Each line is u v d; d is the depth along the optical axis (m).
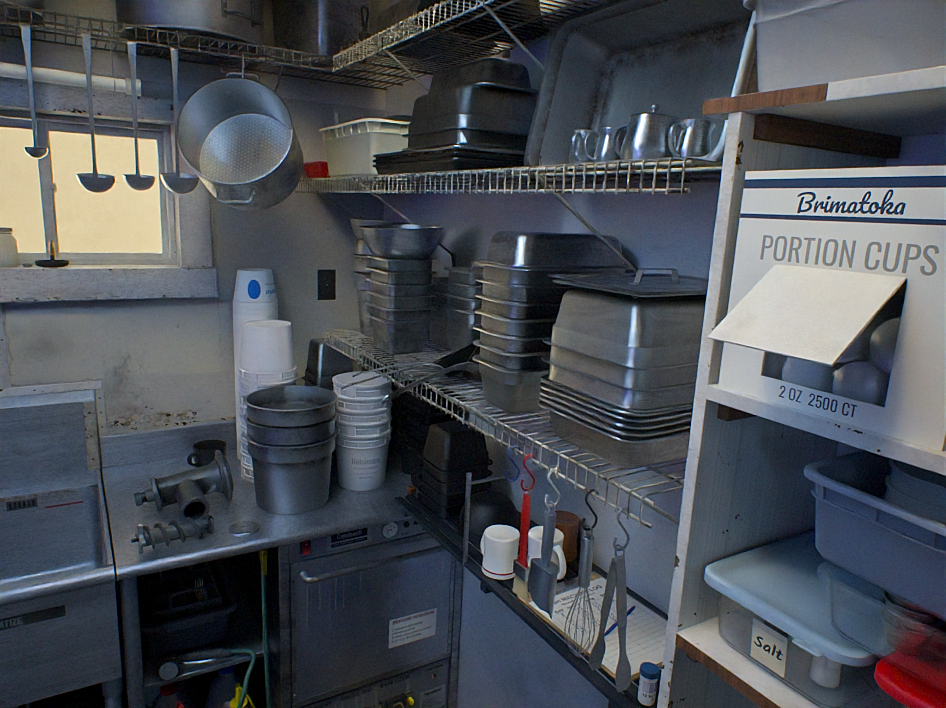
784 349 0.689
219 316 2.359
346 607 2.034
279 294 2.451
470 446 1.843
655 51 1.360
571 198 1.632
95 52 2.019
